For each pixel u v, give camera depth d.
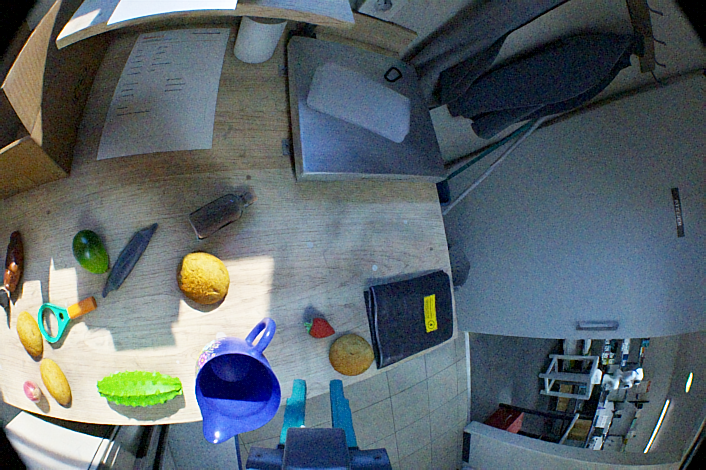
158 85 0.309
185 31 0.330
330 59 0.427
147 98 0.299
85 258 0.206
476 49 0.476
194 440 0.767
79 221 0.234
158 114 0.311
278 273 0.389
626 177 0.703
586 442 1.866
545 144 1.072
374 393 1.404
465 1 0.401
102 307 0.244
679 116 0.325
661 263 0.559
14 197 0.136
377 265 0.473
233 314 0.347
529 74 0.560
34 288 0.164
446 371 1.694
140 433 0.402
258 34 0.329
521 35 0.490
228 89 0.375
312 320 0.394
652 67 0.319
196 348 0.312
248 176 0.383
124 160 0.281
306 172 0.379
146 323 0.279
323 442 0.108
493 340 2.000
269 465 0.104
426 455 1.532
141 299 0.281
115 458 0.207
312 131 0.391
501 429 1.669
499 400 2.018
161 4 0.096
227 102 0.374
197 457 0.747
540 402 2.552
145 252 0.293
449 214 1.739
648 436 1.058
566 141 0.960
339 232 0.446
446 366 1.698
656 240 0.585
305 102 0.391
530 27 0.445
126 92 0.276
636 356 1.838
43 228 0.188
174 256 0.316
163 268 0.305
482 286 1.552
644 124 0.539
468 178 1.562
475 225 1.563
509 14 0.354
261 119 0.401
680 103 0.289
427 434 1.556
